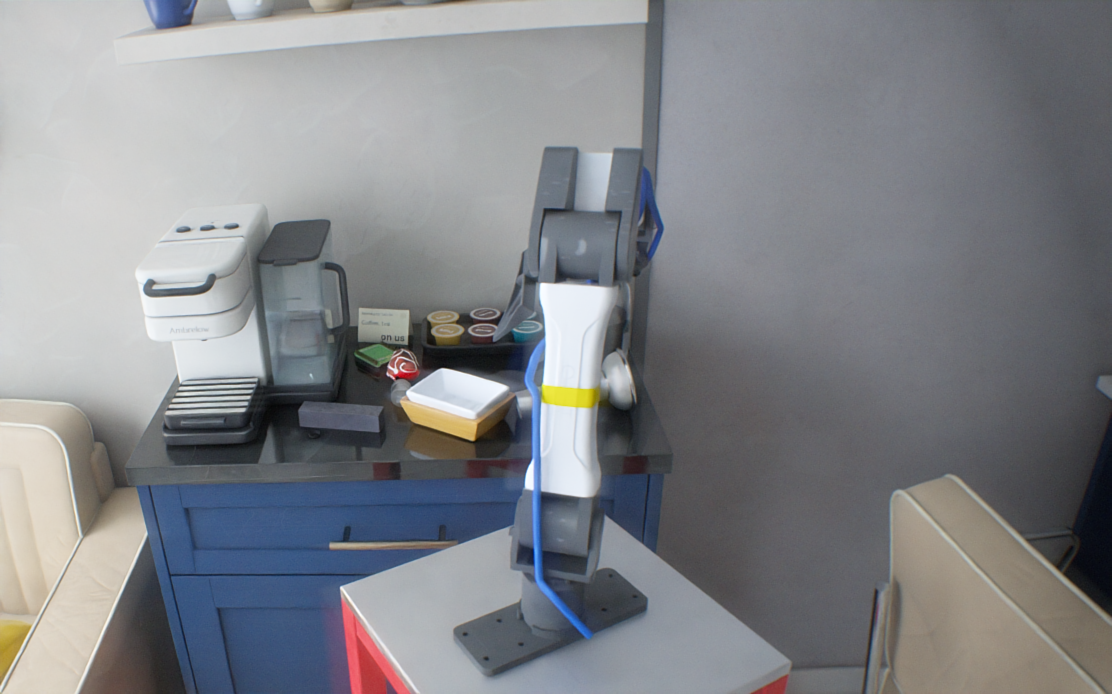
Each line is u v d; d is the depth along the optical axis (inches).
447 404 46.37
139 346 64.80
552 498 33.90
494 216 57.23
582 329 31.83
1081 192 51.31
